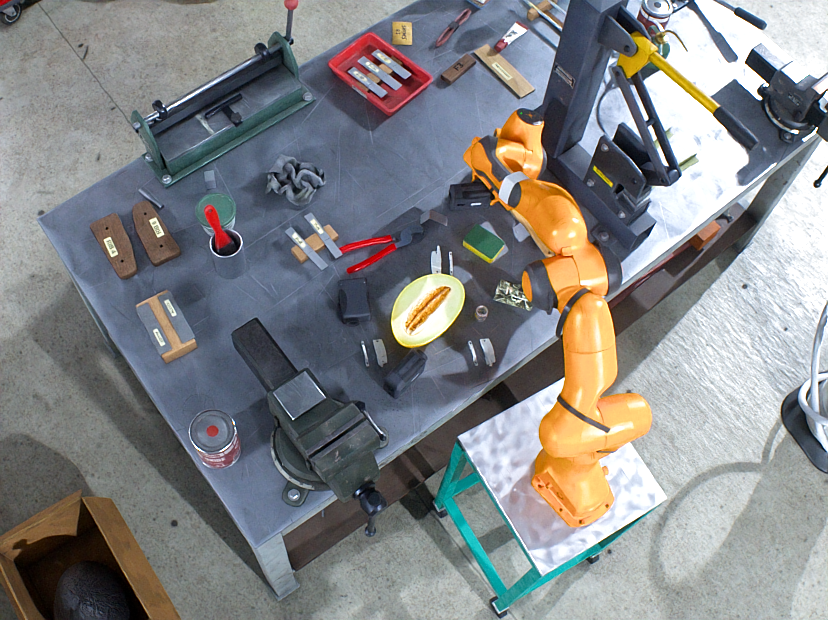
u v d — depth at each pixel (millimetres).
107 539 2663
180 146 2557
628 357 3169
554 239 1918
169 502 3038
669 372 3131
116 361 3290
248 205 2554
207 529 2988
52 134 3787
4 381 3279
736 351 3148
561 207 1935
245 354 2183
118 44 3998
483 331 2334
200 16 4043
